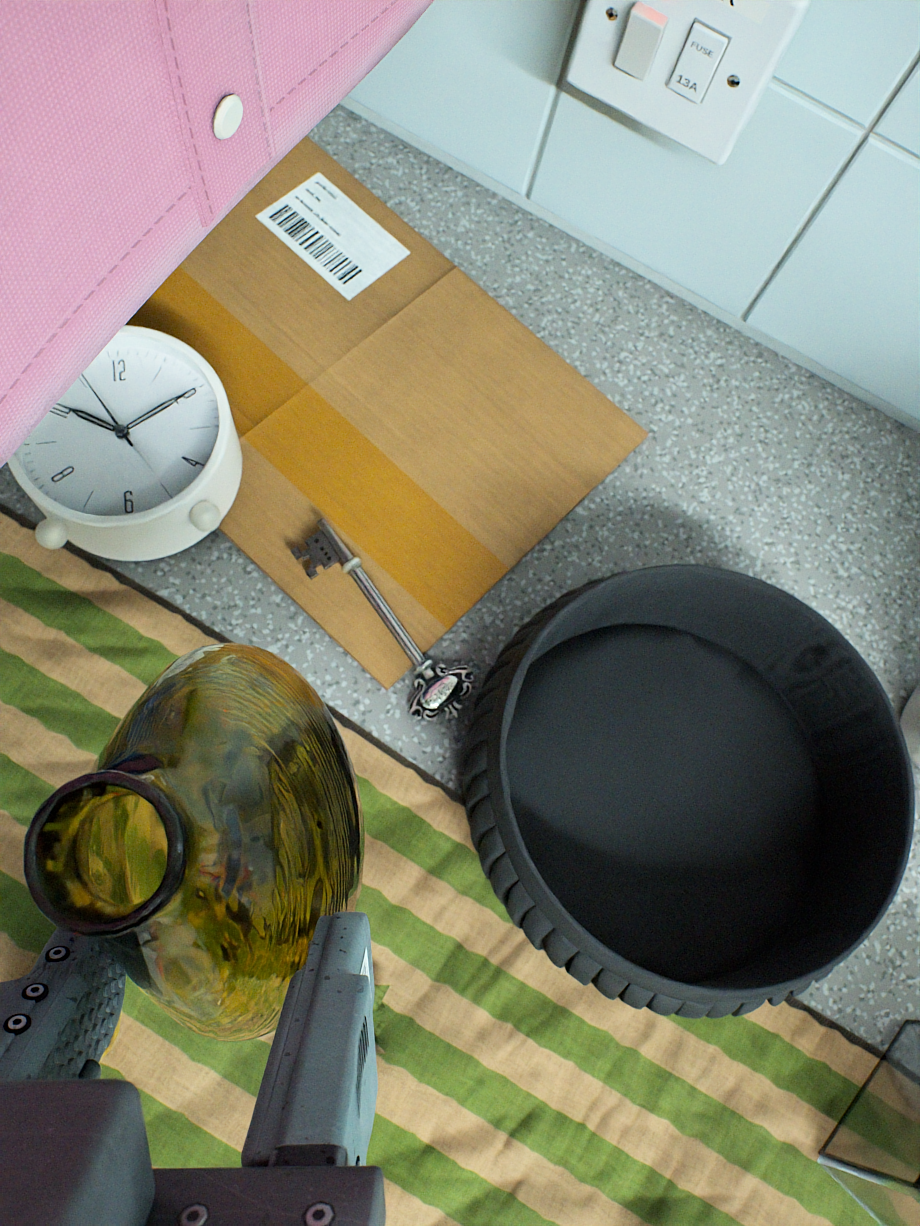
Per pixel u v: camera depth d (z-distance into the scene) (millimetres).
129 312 223
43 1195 118
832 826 490
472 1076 433
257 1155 161
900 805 435
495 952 452
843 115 464
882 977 475
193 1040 421
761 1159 438
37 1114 130
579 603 442
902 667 533
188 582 491
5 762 448
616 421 554
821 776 503
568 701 497
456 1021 439
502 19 510
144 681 470
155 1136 407
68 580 481
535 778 481
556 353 564
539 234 597
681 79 434
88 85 180
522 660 425
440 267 573
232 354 533
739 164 509
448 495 523
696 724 503
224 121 218
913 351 549
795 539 551
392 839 462
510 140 572
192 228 230
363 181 591
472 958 449
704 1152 436
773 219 526
